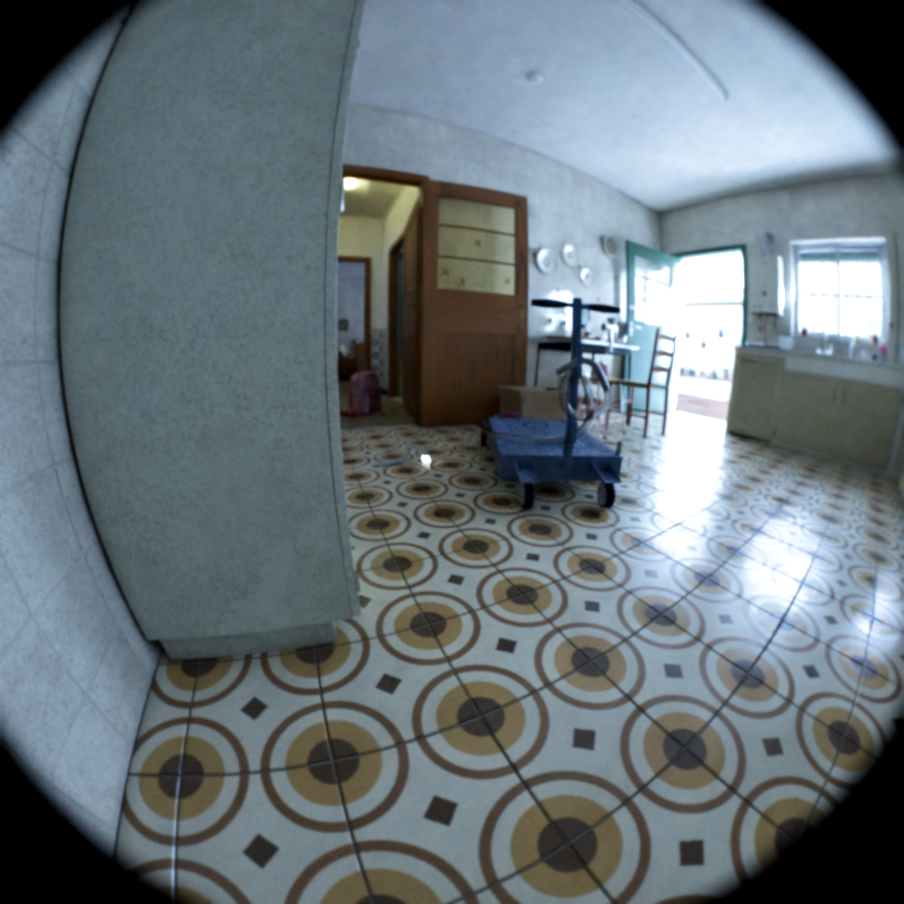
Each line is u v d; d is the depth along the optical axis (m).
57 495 0.279
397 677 0.516
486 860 0.206
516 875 0.183
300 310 0.432
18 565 0.181
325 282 0.437
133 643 0.378
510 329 2.629
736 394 2.473
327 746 0.364
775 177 1.738
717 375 6.211
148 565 0.405
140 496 0.385
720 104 1.223
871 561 0.560
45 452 0.262
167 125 0.264
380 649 0.582
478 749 0.376
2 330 0.172
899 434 1.101
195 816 0.196
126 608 0.392
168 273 0.339
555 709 0.438
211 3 0.190
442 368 2.572
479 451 1.996
